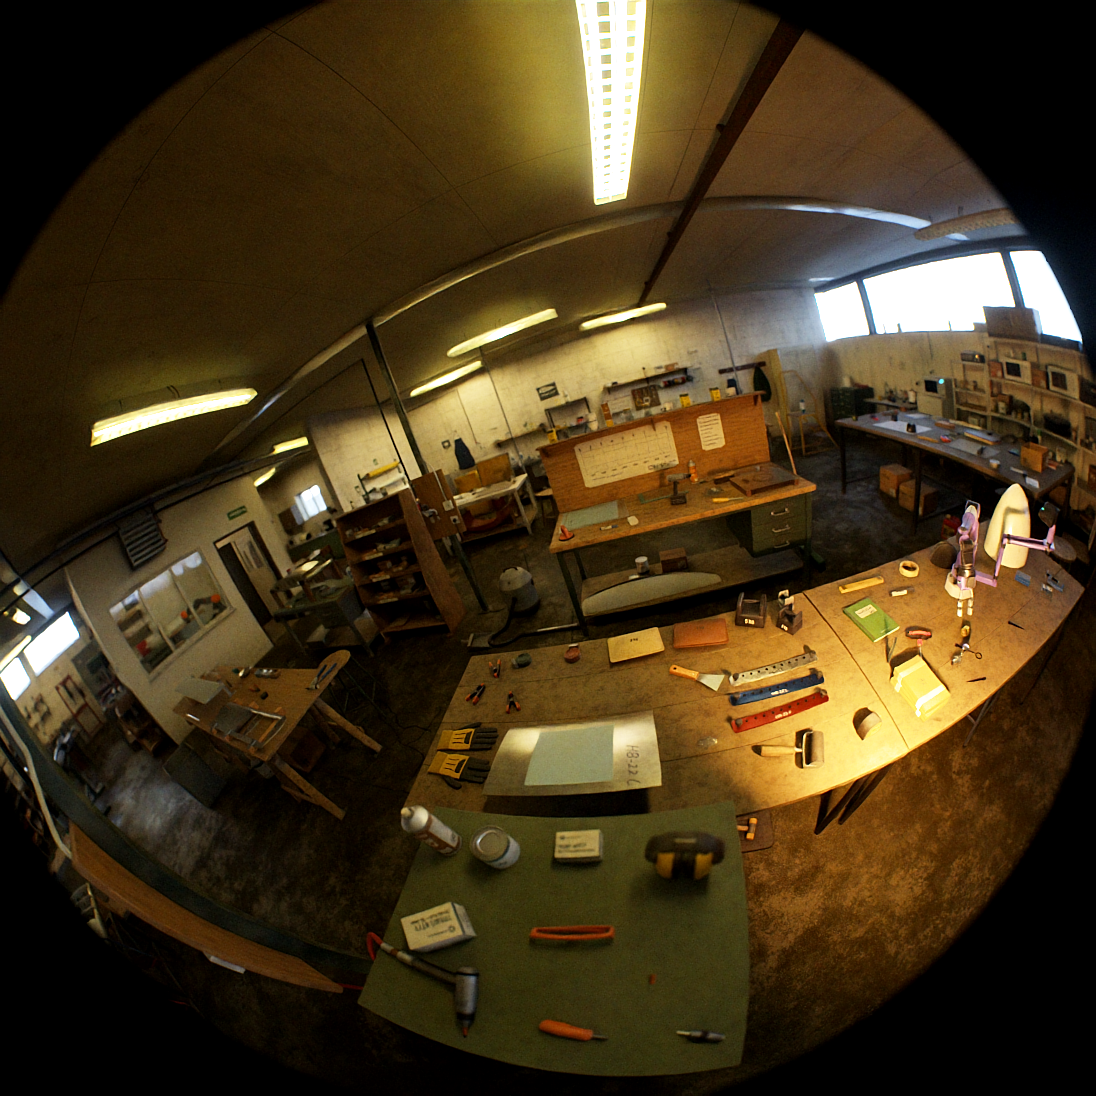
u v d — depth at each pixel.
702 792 0.688
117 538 2.349
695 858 0.373
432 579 3.286
